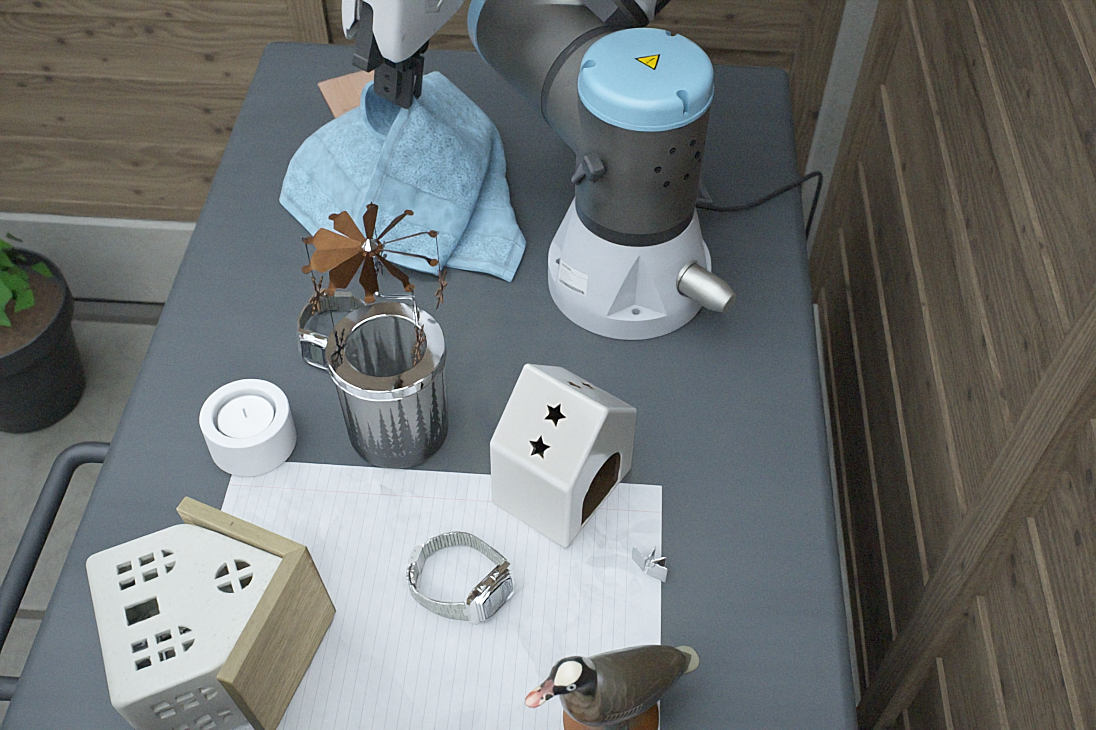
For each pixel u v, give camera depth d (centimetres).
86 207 150.4
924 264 99.4
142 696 59.1
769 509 76.3
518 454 69.9
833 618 71.2
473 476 77.5
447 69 106.8
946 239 93.6
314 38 125.5
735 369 84.0
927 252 98.8
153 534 65.0
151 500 75.9
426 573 72.7
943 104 96.5
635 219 78.4
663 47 74.7
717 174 97.8
